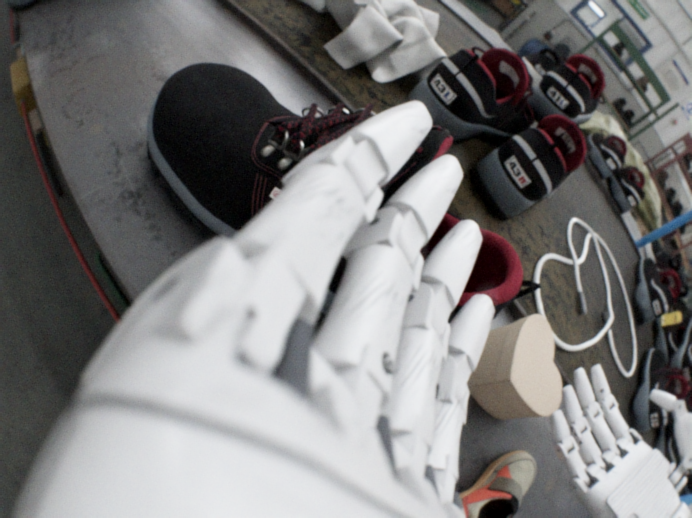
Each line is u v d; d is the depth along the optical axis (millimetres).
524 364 267
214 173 194
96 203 203
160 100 193
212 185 197
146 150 238
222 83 207
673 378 436
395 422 54
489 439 286
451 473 61
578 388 216
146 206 223
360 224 61
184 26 309
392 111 76
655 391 178
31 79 190
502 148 380
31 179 734
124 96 242
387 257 65
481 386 282
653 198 1124
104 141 220
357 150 65
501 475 249
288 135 181
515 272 187
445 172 90
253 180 187
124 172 222
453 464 64
